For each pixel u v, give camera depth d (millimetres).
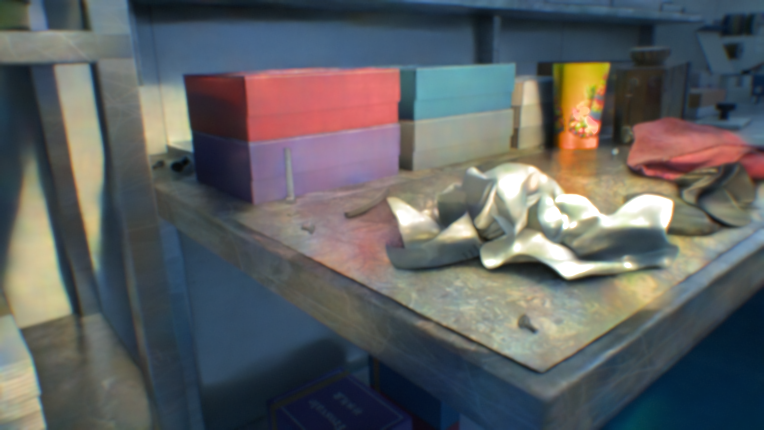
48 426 565
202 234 536
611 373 268
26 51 379
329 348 1204
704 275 350
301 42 998
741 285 391
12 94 729
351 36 1067
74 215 771
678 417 1359
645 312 303
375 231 451
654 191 557
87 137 801
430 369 291
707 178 491
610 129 1013
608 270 336
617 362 270
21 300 789
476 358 263
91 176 816
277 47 969
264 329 1080
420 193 571
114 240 857
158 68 845
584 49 1613
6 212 753
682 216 433
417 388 942
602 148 810
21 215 766
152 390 498
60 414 584
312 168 578
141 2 772
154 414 515
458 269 367
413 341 298
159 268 476
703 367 1571
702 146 615
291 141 555
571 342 271
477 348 270
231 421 1075
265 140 537
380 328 321
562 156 755
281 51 976
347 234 445
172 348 500
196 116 617
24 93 738
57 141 738
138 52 776
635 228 334
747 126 1019
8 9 418
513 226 383
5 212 753
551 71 1004
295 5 886
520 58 1424
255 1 807
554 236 388
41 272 798
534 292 329
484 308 310
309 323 1152
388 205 518
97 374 659
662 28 1912
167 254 838
